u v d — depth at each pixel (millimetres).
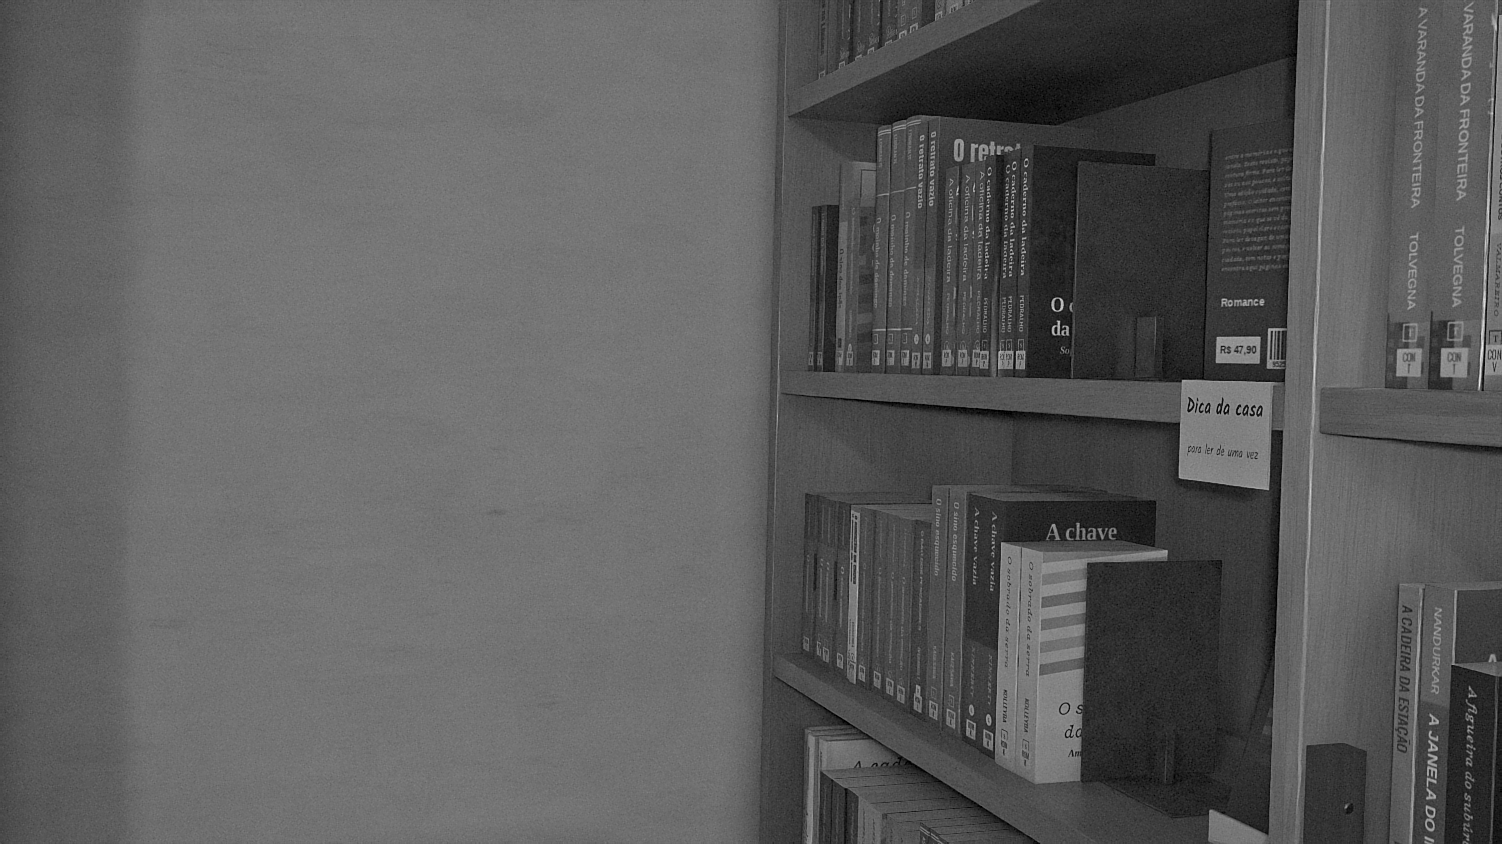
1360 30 796
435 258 1547
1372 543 812
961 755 1224
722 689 1662
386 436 1539
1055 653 1145
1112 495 1283
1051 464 1637
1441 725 752
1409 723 772
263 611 1509
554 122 1579
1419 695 769
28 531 1439
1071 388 1043
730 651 1663
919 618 1350
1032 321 1165
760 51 1645
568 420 1596
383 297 1532
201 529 1487
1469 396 698
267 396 1501
